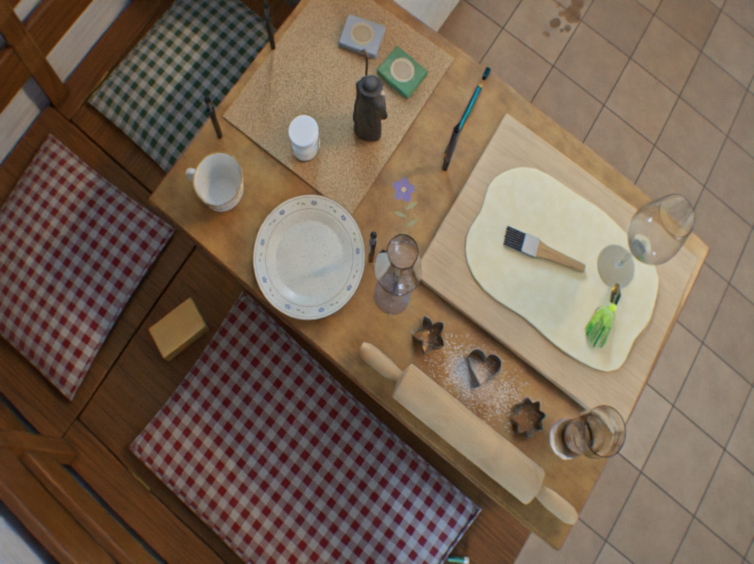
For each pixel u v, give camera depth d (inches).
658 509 67.76
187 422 49.24
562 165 44.41
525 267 42.40
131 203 53.98
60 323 50.61
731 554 66.67
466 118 45.38
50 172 53.82
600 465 40.33
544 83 79.46
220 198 43.53
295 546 47.12
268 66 46.10
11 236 52.15
